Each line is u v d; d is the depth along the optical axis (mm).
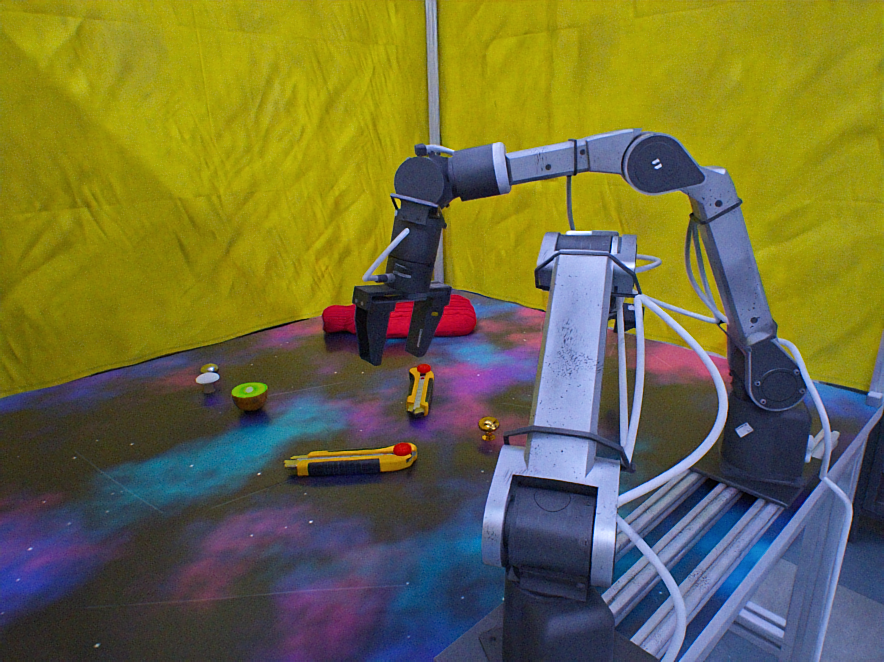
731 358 740
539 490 439
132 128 1076
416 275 701
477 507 709
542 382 480
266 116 1241
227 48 1160
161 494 749
